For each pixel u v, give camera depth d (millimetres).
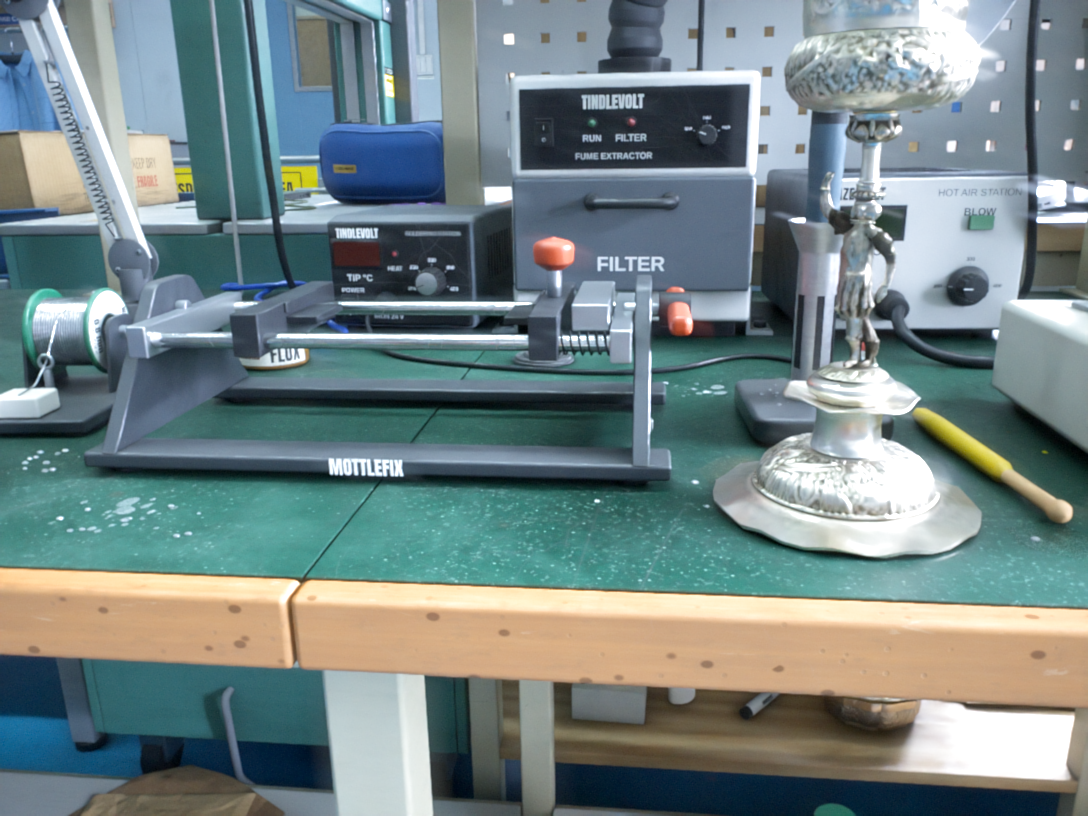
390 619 307
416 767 419
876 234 344
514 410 526
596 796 1314
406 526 366
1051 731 1179
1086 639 282
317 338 424
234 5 1019
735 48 895
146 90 4185
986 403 526
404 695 397
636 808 1289
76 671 1389
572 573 324
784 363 629
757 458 439
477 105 940
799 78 323
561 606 301
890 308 661
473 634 305
